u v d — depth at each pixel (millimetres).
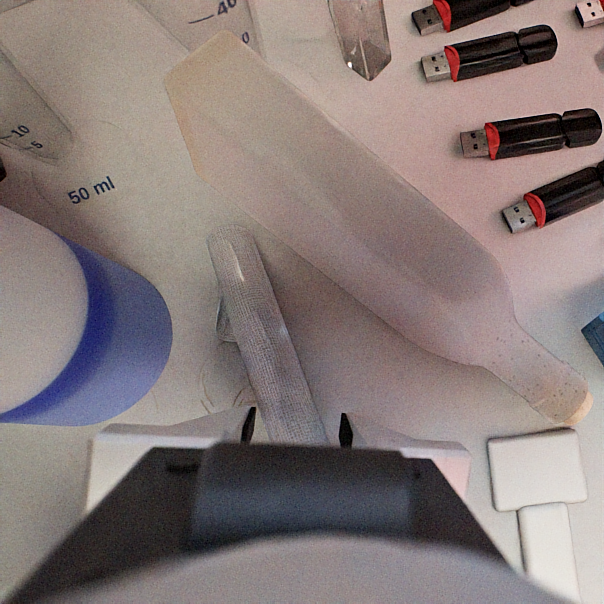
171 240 240
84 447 221
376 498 79
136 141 250
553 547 212
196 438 118
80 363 180
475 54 254
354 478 80
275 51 261
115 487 86
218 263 214
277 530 73
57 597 57
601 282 242
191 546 69
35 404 176
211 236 219
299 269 239
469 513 97
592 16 265
